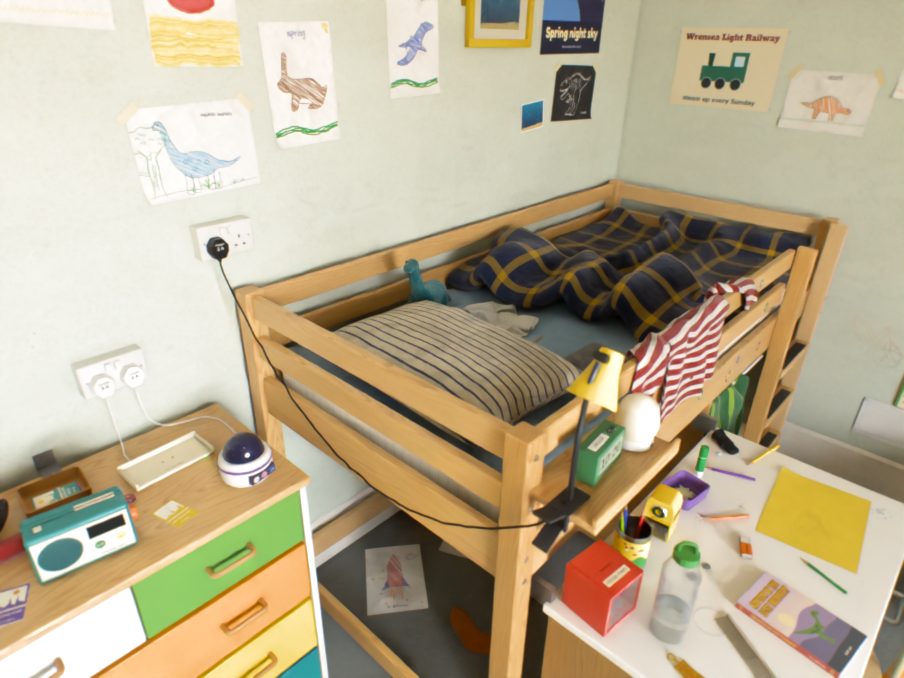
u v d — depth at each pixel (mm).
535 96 2326
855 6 2162
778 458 1720
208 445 1490
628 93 2810
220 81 1443
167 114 1379
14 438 1370
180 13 1334
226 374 1717
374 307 1973
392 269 1978
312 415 1581
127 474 1401
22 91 1180
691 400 1701
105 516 1160
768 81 2412
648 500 1415
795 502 1559
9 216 1228
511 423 1371
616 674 1197
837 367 2582
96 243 1360
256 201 1611
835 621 1230
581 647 1244
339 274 1820
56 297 1338
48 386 1385
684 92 2640
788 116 2404
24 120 1196
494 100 2164
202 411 1651
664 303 1821
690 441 1948
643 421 1164
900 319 2372
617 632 1213
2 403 1329
